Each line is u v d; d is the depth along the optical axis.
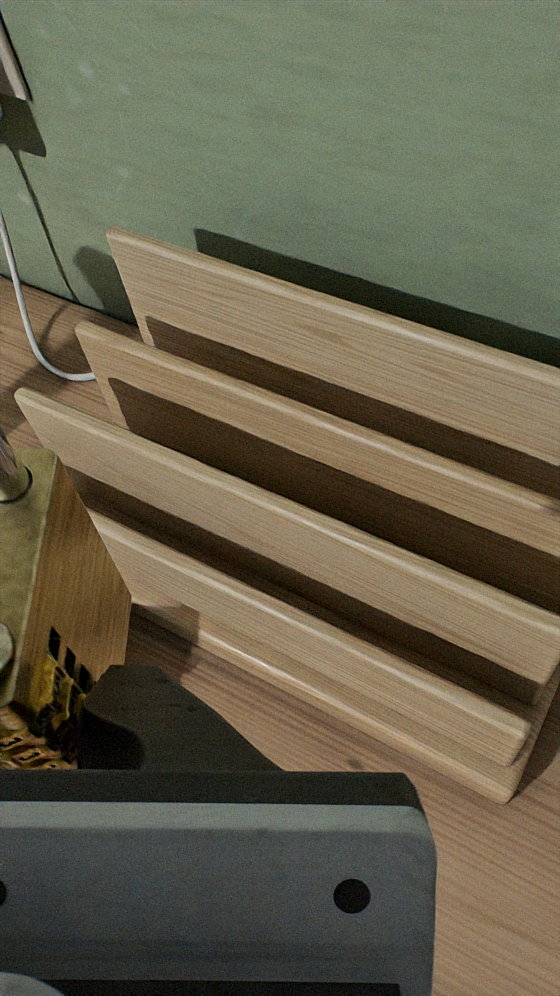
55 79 0.374
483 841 0.327
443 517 0.335
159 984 0.065
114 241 0.366
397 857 0.064
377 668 0.303
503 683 0.326
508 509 0.306
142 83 0.349
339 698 0.342
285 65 0.305
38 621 0.111
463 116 0.285
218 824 0.064
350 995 0.064
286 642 0.336
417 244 0.341
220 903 0.065
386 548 0.293
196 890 0.064
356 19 0.277
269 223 0.376
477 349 0.306
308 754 0.352
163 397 0.378
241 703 0.368
